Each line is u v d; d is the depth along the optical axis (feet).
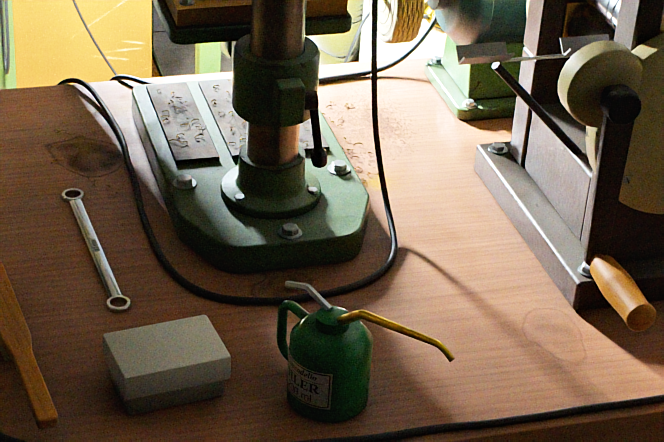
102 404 3.979
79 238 4.627
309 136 5.009
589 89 4.017
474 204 4.919
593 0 4.508
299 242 4.513
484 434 3.963
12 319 4.117
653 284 4.469
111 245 4.605
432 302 4.448
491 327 4.360
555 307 4.461
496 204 4.927
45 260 4.519
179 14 4.523
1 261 4.347
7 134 5.131
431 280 4.543
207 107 5.172
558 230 4.628
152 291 4.416
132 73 10.258
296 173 4.619
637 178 4.212
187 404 3.998
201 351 3.974
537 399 4.097
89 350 4.168
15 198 4.797
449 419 4.006
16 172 4.929
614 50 4.003
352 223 4.609
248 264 4.501
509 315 4.415
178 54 13.115
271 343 4.240
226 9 4.556
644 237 4.468
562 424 4.016
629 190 4.234
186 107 5.129
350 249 4.584
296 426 3.948
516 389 4.128
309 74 4.435
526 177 4.884
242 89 4.455
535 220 4.670
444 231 4.774
